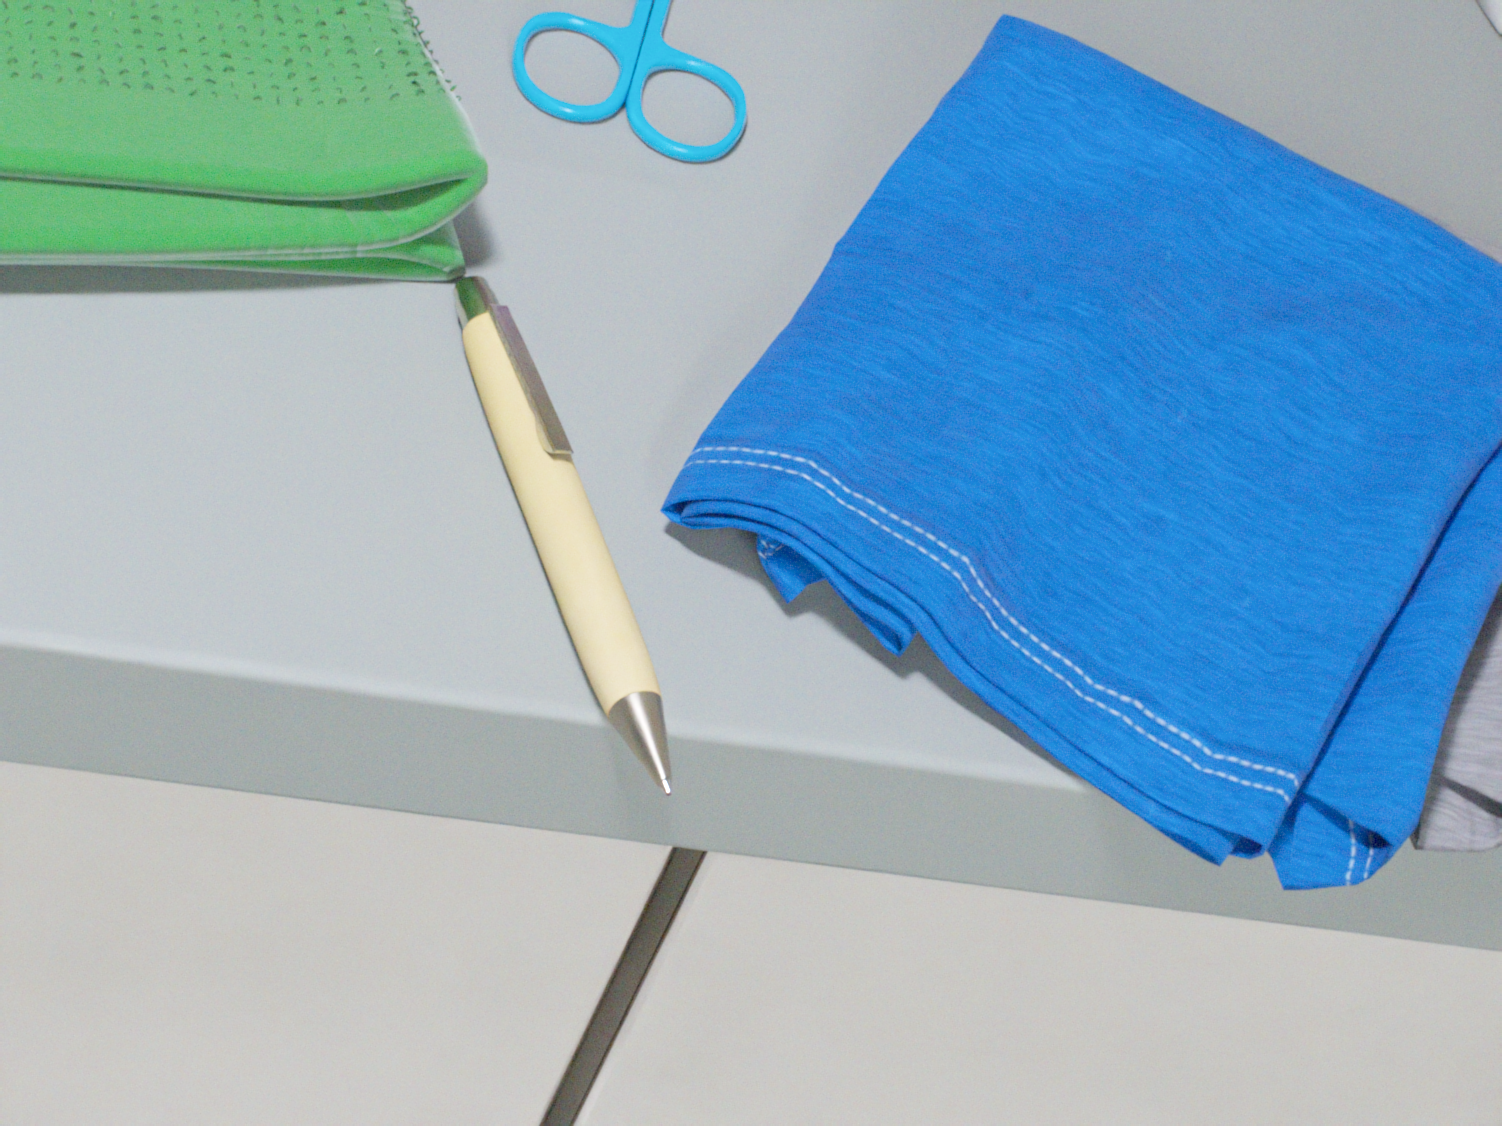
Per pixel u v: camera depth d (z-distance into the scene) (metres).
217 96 0.814
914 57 0.937
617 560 0.789
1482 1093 0.915
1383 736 0.799
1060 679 0.794
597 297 0.842
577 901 0.827
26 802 0.785
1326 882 0.789
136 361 0.784
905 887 0.834
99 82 0.805
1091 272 0.861
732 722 0.769
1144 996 0.873
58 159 0.783
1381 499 0.836
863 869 0.803
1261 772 0.789
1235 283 0.877
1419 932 0.838
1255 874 0.817
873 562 0.781
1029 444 0.819
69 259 0.787
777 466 0.791
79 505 0.753
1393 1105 0.915
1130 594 0.810
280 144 0.808
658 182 0.874
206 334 0.796
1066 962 0.860
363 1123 0.879
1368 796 0.791
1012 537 0.804
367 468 0.784
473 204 0.849
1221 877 0.816
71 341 0.782
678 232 0.865
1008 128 0.891
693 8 0.922
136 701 0.741
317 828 0.800
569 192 0.862
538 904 0.826
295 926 0.823
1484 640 0.844
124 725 0.746
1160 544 0.819
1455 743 0.822
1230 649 0.809
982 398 0.826
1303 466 0.844
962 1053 0.882
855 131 0.910
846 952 0.849
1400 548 0.824
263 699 0.745
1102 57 0.908
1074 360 0.838
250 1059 0.857
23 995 0.832
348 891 0.816
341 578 0.762
